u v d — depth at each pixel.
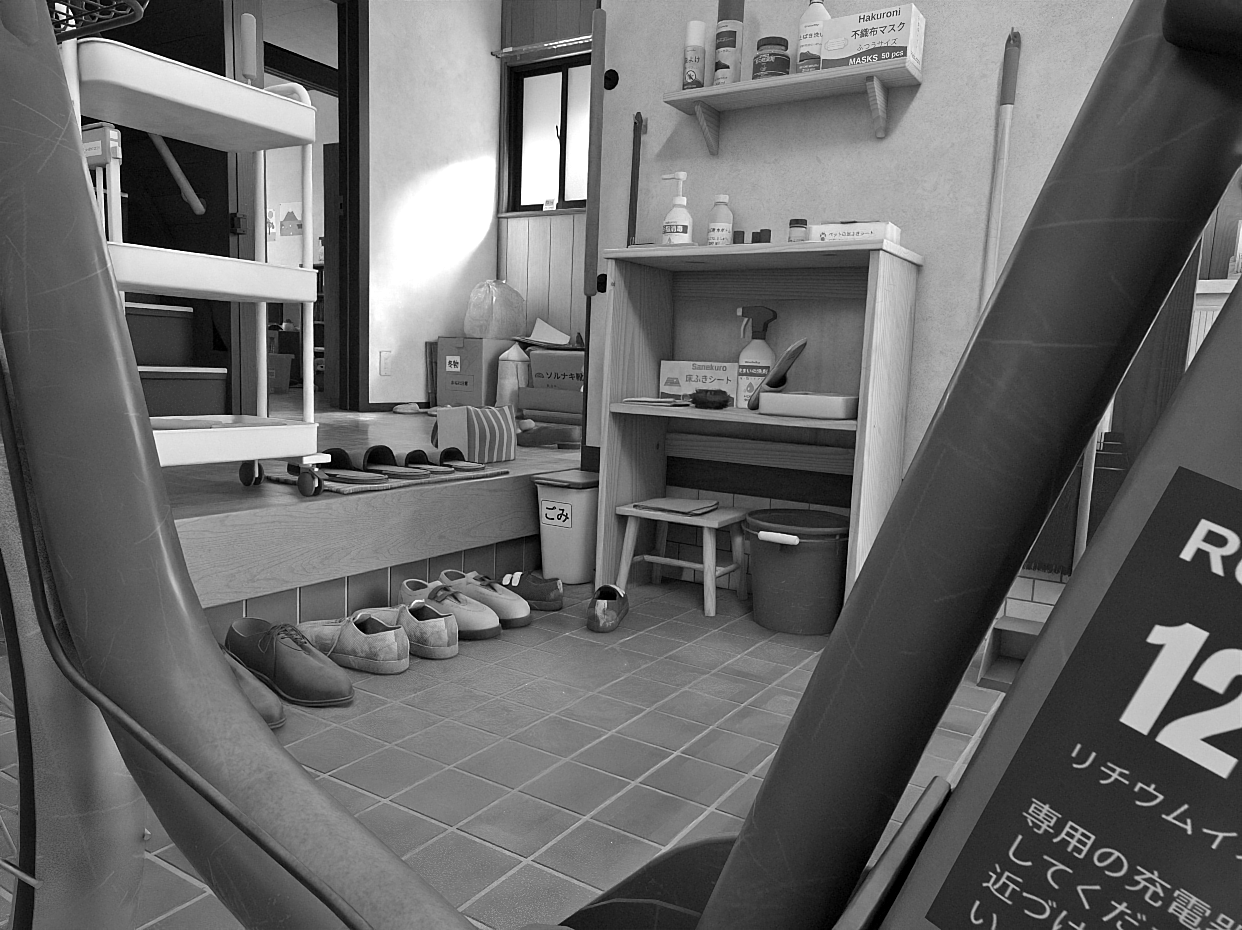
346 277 4.212
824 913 0.240
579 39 4.526
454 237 4.692
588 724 1.391
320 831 0.363
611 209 2.356
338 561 1.792
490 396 4.425
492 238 4.940
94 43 1.379
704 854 0.337
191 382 3.061
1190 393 0.159
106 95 1.461
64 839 0.449
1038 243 0.196
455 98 4.605
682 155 2.232
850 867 0.236
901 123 1.943
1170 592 0.159
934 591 0.211
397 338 4.427
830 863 0.234
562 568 2.239
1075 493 1.776
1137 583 0.161
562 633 1.845
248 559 1.620
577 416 4.021
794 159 2.077
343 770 1.207
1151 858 0.164
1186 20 0.167
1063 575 1.836
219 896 0.367
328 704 1.405
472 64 4.685
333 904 0.309
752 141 2.129
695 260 1.992
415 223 4.455
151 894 0.929
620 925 0.343
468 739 1.317
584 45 4.568
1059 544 1.794
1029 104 1.808
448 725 1.364
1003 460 0.201
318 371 5.900
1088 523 1.765
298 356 7.234
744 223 2.156
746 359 2.070
